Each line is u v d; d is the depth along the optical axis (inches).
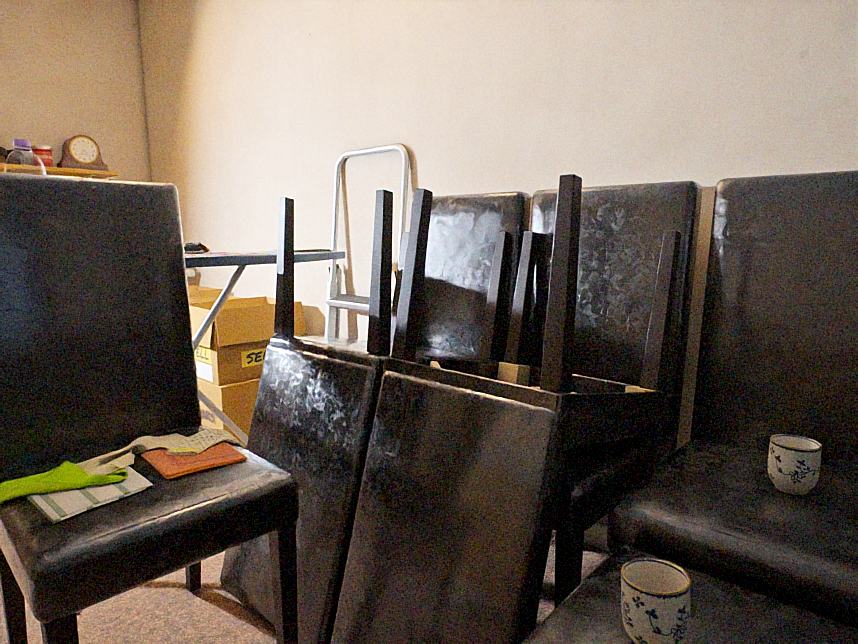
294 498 43.95
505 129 70.53
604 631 28.81
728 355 49.68
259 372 96.16
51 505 38.34
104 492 39.73
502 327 66.26
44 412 46.52
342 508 49.95
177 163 132.30
